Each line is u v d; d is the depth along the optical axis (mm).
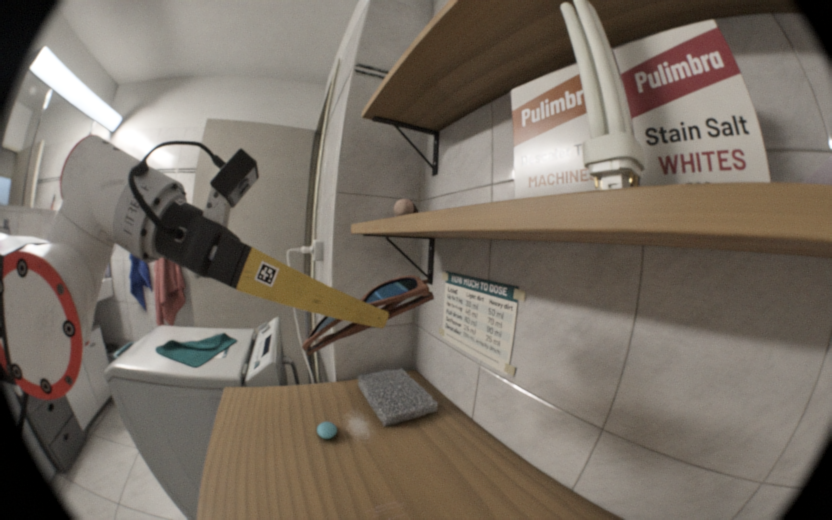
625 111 109
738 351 101
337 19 1030
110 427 417
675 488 102
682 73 86
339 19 1033
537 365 329
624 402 205
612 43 198
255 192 1472
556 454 268
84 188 71
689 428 124
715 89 67
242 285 134
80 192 68
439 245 575
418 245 664
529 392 336
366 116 504
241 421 327
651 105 115
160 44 668
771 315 74
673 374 162
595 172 119
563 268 306
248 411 362
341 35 1180
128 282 1034
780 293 67
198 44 865
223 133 1281
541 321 332
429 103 446
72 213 62
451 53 292
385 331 638
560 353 298
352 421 409
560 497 214
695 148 93
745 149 59
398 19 592
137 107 923
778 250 52
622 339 225
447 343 535
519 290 368
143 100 943
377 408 432
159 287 1132
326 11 949
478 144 460
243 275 135
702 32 57
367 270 608
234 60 1176
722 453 74
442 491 256
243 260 135
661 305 189
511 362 374
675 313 173
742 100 51
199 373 447
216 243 138
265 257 146
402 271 654
